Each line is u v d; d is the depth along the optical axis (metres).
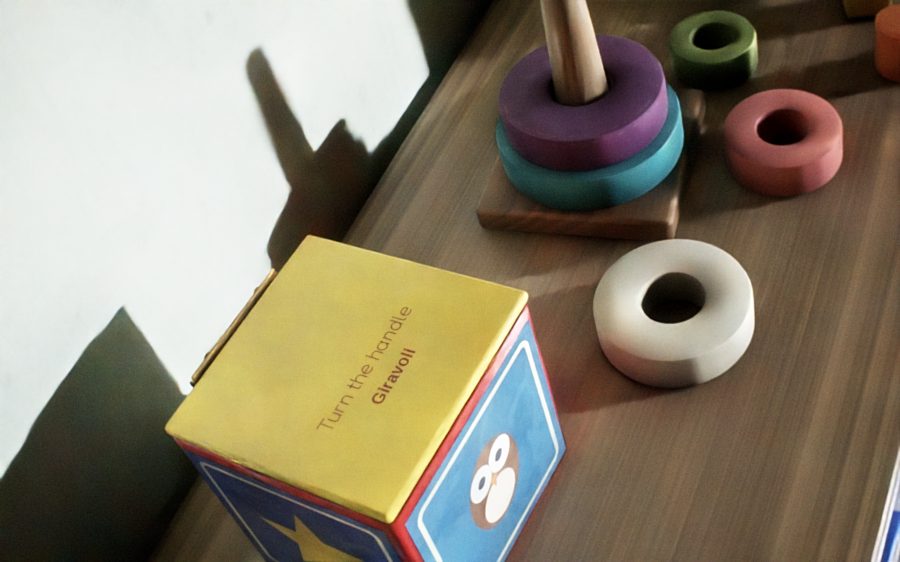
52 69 0.522
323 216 0.758
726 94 0.758
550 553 0.569
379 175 0.814
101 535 0.609
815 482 0.558
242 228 0.681
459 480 0.500
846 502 0.546
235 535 0.620
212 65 0.629
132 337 0.608
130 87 0.573
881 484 0.547
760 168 0.674
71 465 0.580
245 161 0.672
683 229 0.688
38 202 0.530
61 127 0.535
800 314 0.627
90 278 0.571
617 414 0.614
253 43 0.658
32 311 0.538
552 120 0.673
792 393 0.595
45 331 0.548
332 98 0.743
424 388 0.492
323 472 0.476
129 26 0.564
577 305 0.669
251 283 0.699
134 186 0.589
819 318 0.622
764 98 0.709
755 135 0.689
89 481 0.594
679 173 0.695
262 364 0.523
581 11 0.640
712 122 0.743
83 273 0.566
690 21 0.776
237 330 0.542
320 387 0.506
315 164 0.739
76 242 0.558
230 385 0.520
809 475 0.561
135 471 0.627
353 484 0.468
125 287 0.596
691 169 0.720
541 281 0.688
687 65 0.754
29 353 0.541
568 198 0.685
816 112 0.690
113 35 0.555
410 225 0.746
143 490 0.636
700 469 0.579
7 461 0.537
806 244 0.658
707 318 0.608
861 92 0.729
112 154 0.570
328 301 0.539
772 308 0.634
